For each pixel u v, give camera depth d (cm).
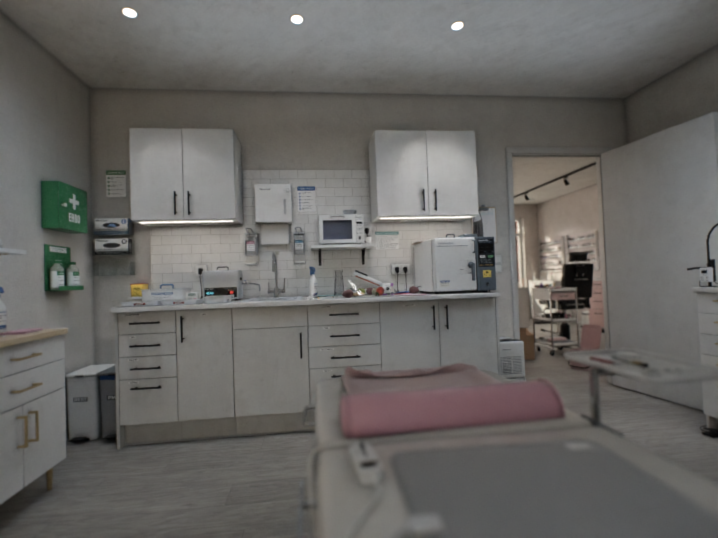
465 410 94.5
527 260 866.0
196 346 248.0
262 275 310.0
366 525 57.7
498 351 270.2
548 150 339.7
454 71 293.6
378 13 226.4
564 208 778.2
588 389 331.5
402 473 71.0
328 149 319.6
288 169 315.5
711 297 232.9
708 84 277.3
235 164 284.4
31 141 234.9
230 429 255.2
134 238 300.9
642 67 297.2
